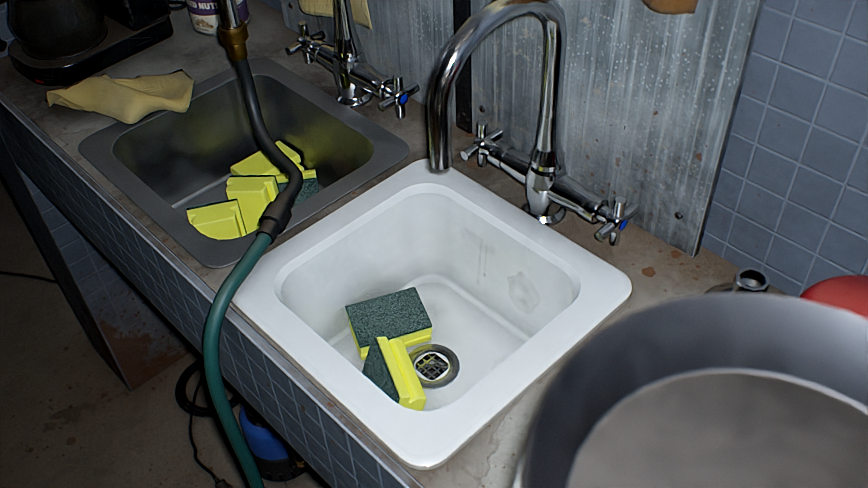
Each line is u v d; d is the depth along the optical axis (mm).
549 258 954
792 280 892
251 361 935
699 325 462
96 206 1123
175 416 1874
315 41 1210
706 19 773
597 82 917
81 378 1963
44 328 2082
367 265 1053
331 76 1260
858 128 745
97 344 1925
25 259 2268
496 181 1064
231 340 953
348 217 1007
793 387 463
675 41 811
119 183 1087
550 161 941
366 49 1229
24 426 1871
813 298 691
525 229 980
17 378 1971
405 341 1043
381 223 1037
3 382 1964
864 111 732
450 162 805
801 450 434
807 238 849
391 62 1198
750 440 439
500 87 1046
